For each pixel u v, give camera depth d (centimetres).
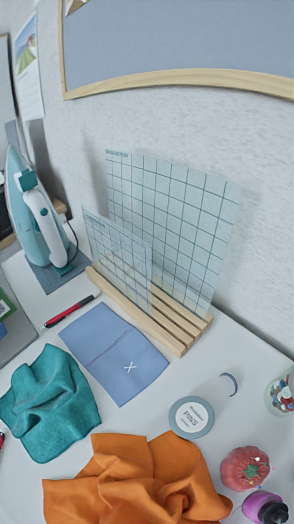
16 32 24.6
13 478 17.3
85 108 34.3
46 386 27.3
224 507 15.7
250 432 25.2
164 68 18.1
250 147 21.0
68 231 56.4
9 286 41.4
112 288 39.2
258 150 20.5
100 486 17.4
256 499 15.9
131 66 20.1
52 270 45.8
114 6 12.0
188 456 23.1
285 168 19.7
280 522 10.4
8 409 24.7
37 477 18.6
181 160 28.9
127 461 20.1
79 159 47.9
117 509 15.8
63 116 40.9
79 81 27.4
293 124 15.8
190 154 27.2
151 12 11.7
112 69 22.0
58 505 15.6
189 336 33.1
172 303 37.2
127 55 18.9
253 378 31.0
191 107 22.0
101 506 17.0
